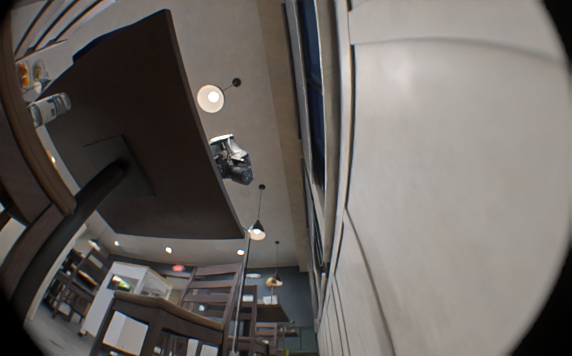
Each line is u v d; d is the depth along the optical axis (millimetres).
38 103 223
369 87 282
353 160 426
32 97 2026
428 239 162
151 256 4915
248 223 3684
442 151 140
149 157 469
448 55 108
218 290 1199
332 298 847
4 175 83
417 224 185
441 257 136
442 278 128
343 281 611
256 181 3086
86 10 281
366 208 364
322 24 366
